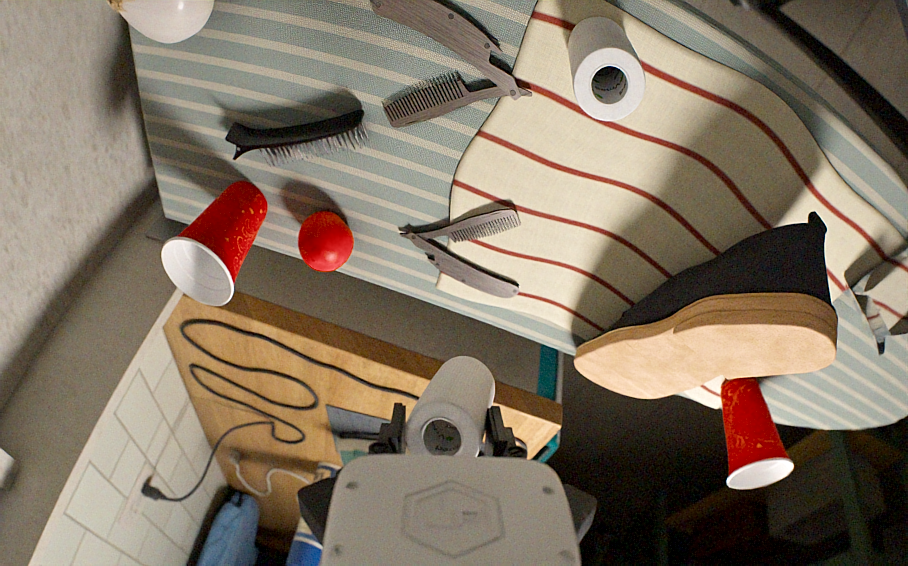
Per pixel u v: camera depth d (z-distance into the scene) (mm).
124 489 670
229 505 1131
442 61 309
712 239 362
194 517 1046
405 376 631
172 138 405
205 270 432
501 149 355
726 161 306
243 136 374
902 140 341
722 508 2204
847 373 425
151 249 500
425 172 390
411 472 191
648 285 422
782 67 242
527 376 671
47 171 342
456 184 390
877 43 694
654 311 374
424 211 423
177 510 926
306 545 842
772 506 1897
